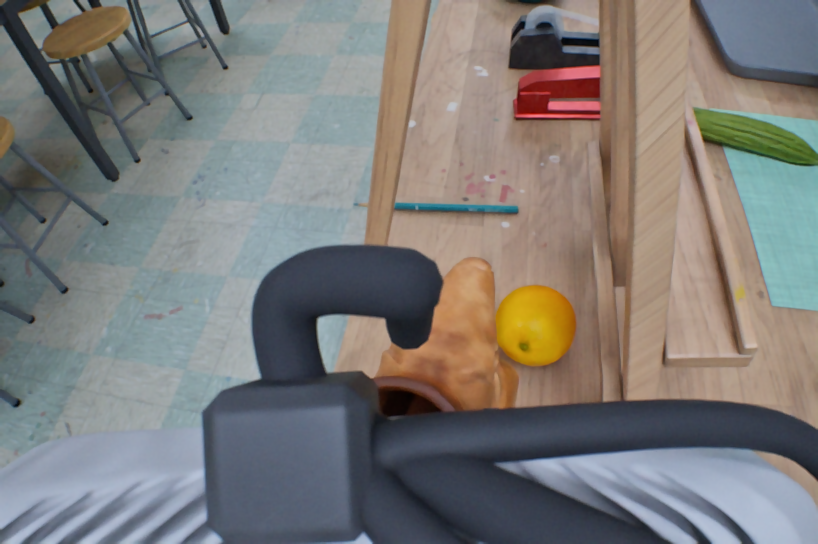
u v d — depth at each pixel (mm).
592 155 425
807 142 506
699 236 282
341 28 2250
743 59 649
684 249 280
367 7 2365
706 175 295
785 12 736
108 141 1863
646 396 274
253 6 2479
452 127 591
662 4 145
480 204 513
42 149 1879
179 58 2210
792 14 732
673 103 165
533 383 393
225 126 1852
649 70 160
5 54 2502
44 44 1469
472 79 649
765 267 442
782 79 610
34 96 2152
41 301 1407
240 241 1494
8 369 1270
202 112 1921
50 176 1360
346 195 1584
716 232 271
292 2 2467
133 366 1258
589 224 487
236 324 1317
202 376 1230
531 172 537
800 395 368
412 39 239
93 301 1394
